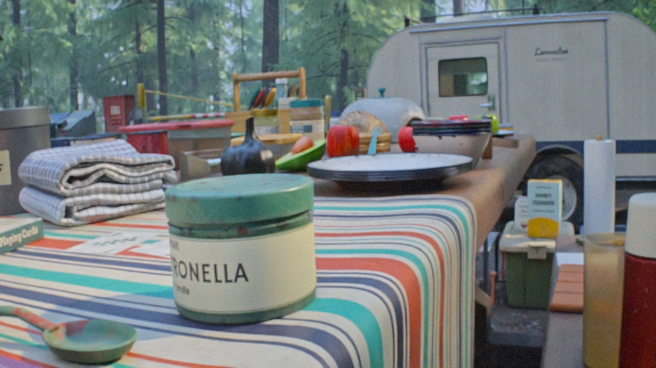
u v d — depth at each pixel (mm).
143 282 420
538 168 4764
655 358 716
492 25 4975
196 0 28406
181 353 291
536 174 4776
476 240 748
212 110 28832
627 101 4618
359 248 491
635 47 4542
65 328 302
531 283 3208
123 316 347
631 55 4563
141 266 465
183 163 1060
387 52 5384
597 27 4648
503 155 1284
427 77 5266
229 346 297
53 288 405
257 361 275
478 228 763
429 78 5257
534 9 4846
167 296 386
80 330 305
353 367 311
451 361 575
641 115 4584
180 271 337
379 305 370
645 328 720
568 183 4727
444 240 551
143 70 23858
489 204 863
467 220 661
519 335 1915
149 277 433
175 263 342
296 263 341
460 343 620
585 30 4691
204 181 390
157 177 725
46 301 375
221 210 319
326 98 8494
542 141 4932
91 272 448
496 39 4992
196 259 327
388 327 370
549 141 4909
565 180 4734
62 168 625
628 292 744
